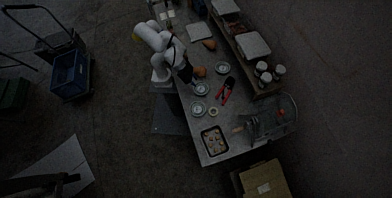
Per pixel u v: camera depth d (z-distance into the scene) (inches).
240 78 43.36
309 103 35.22
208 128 37.41
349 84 23.99
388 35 19.05
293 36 32.90
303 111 38.04
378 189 25.43
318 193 38.90
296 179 47.98
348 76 23.77
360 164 26.17
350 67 23.09
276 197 36.04
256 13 43.50
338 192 32.62
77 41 84.24
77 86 70.86
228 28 43.72
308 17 27.11
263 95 38.79
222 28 45.04
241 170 45.64
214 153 36.22
